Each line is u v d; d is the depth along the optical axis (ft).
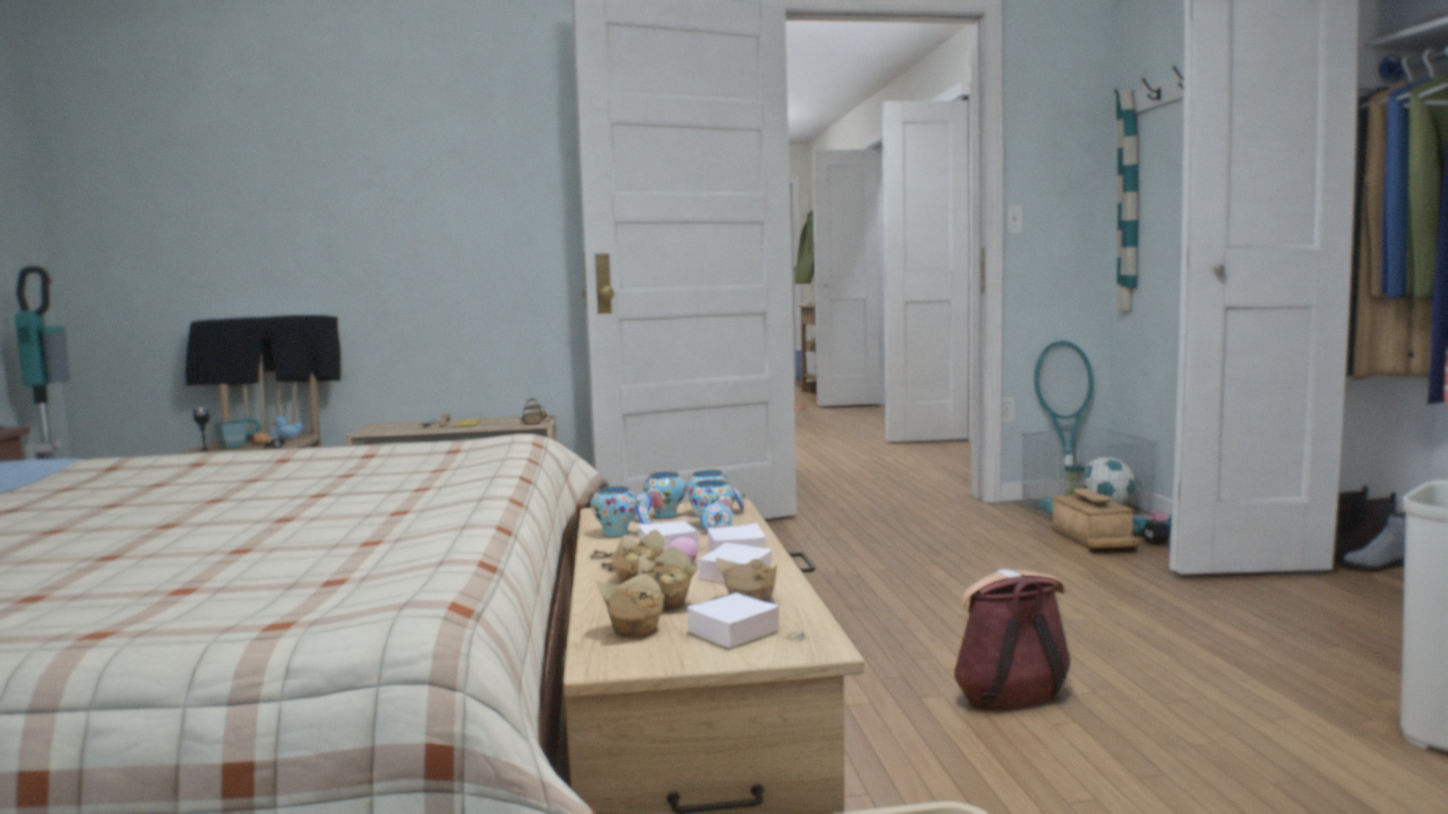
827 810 3.980
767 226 11.868
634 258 11.233
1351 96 8.600
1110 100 12.497
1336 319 8.908
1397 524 9.354
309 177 11.381
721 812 3.921
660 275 11.393
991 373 12.782
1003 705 6.607
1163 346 11.704
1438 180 8.674
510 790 2.790
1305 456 9.136
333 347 11.289
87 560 4.196
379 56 11.288
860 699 6.891
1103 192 12.662
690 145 11.354
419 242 11.654
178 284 11.356
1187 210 8.955
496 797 2.780
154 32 10.916
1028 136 12.426
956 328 17.926
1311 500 9.175
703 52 11.281
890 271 17.707
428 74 11.390
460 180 11.612
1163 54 11.299
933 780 5.698
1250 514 9.230
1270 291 8.908
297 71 11.191
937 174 17.531
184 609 3.446
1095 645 7.731
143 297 11.323
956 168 17.499
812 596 4.681
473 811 2.767
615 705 3.797
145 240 11.235
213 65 11.057
